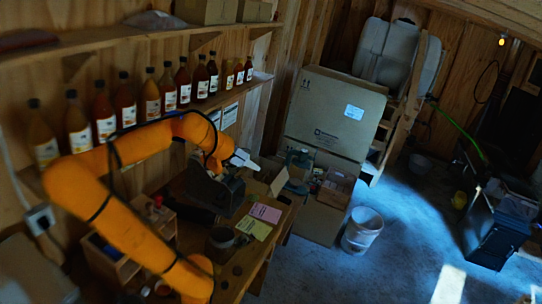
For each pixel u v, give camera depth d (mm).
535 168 3927
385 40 3408
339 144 2541
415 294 2075
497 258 2313
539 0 1379
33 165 682
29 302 492
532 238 2937
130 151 565
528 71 3405
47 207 746
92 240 797
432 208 3215
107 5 751
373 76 3635
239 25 1198
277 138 3420
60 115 738
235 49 1633
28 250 604
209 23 1013
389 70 3510
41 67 627
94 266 832
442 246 2636
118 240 519
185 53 1219
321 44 3956
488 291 2137
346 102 2383
